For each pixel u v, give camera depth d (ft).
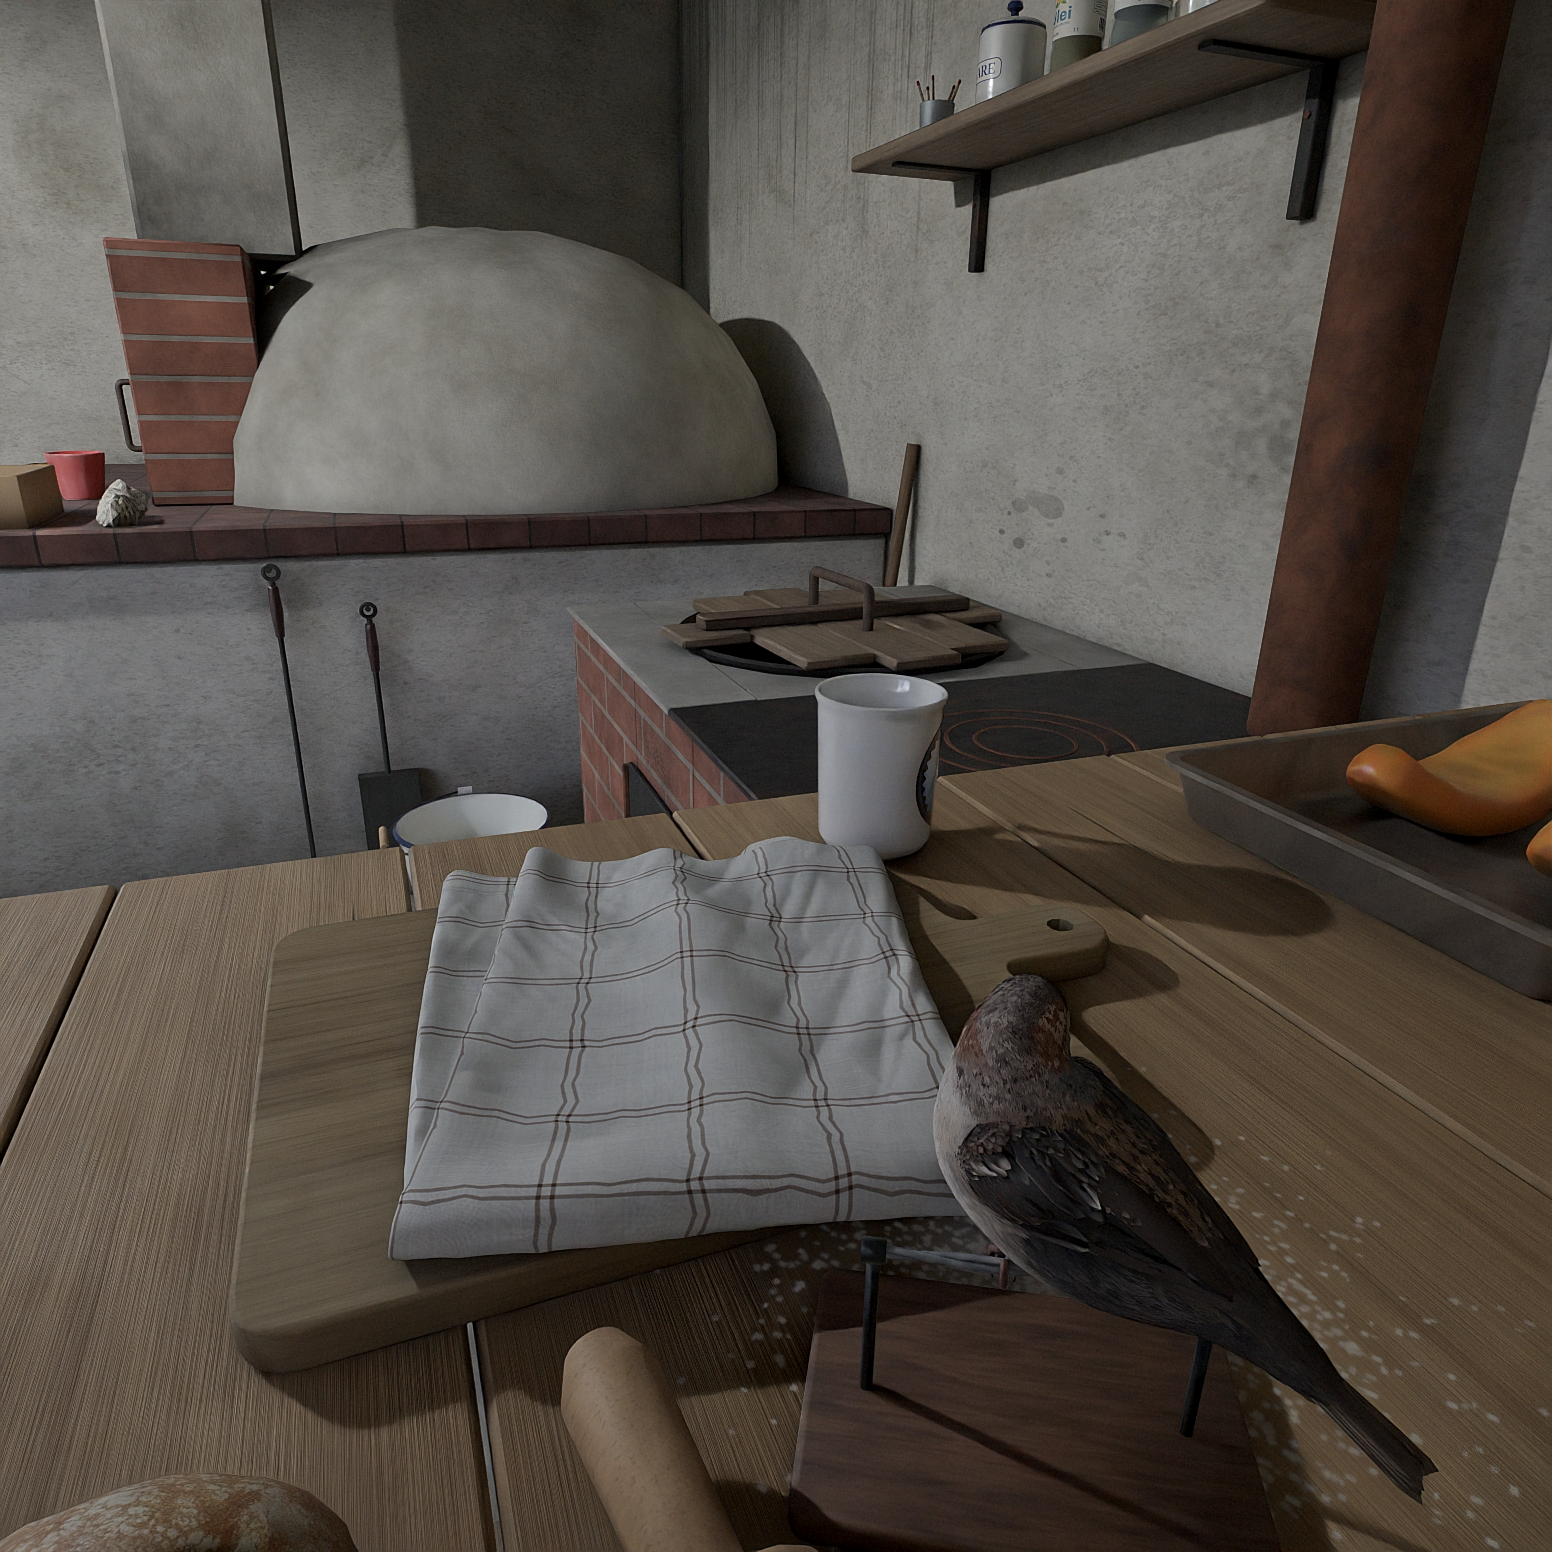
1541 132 3.410
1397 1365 1.052
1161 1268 0.788
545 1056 1.365
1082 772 2.666
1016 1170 0.834
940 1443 0.939
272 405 6.991
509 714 7.310
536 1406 0.996
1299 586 3.860
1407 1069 1.514
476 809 6.983
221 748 6.699
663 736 4.737
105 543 6.057
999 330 6.321
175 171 7.297
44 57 9.274
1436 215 3.357
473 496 6.964
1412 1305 1.122
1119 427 5.436
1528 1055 1.551
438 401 6.848
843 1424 0.955
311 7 9.835
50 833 6.501
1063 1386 0.995
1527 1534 0.898
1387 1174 1.310
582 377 7.149
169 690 6.478
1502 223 3.555
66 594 6.112
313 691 6.787
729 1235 1.167
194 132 7.264
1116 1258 0.796
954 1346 1.034
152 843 6.737
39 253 9.708
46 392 10.071
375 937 1.705
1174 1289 0.791
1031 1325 1.059
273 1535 0.714
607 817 6.215
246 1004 1.623
